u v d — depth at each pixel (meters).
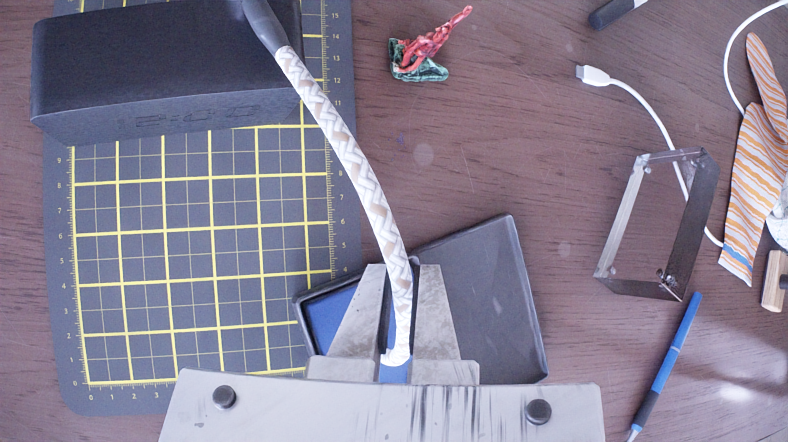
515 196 0.338
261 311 0.281
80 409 0.246
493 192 0.333
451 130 0.324
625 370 0.372
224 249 0.275
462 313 0.319
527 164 0.342
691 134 0.403
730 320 0.423
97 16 0.181
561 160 0.351
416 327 0.158
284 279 0.286
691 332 0.401
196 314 0.270
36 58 0.174
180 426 0.120
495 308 0.327
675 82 0.398
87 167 0.251
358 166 0.160
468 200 0.327
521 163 0.340
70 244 0.247
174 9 0.192
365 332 0.159
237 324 0.277
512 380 0.332
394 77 0.312
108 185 0.255
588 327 0.358
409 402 0.120
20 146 0.241
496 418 0.114
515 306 0.333
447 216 0.322
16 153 0.240
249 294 0.279
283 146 0.286
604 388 0.365
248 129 0.280
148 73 0.189
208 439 0.117
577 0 0.362
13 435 0.234
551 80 0.350
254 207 0.281
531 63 0.345
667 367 0.377
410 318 0.165
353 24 0.304
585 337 0.358
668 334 0.389
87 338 0.249
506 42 0.339
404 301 0.175
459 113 0.326
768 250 0.450
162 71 0.191
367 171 0.160
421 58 0.282
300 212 0.289
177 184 0.267
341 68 0.297
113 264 0.255
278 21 0.190
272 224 0.284
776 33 0.478
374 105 0.308
